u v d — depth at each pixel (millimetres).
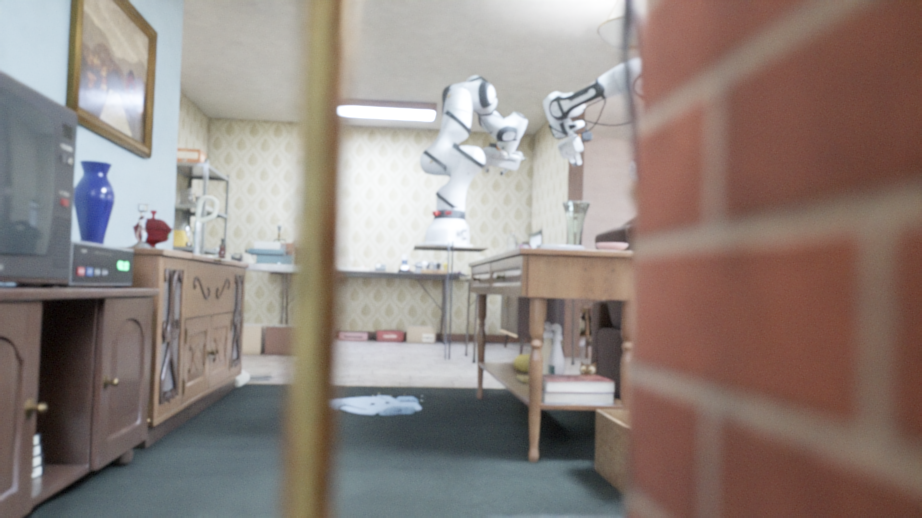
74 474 1810
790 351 241
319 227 325
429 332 7677
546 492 2090
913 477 184
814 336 228
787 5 251
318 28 328
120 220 3371
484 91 2806
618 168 8399
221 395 3617
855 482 206
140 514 1780
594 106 7007
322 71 327
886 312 196
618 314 3889
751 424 265
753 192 269
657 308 360
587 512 1910
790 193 245
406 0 4574
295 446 322
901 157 192
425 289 7817
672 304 342
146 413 2285
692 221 323
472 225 8217
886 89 199
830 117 224
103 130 3042
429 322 8135
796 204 241
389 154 8155
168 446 2522
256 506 1873
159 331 2487
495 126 3200
